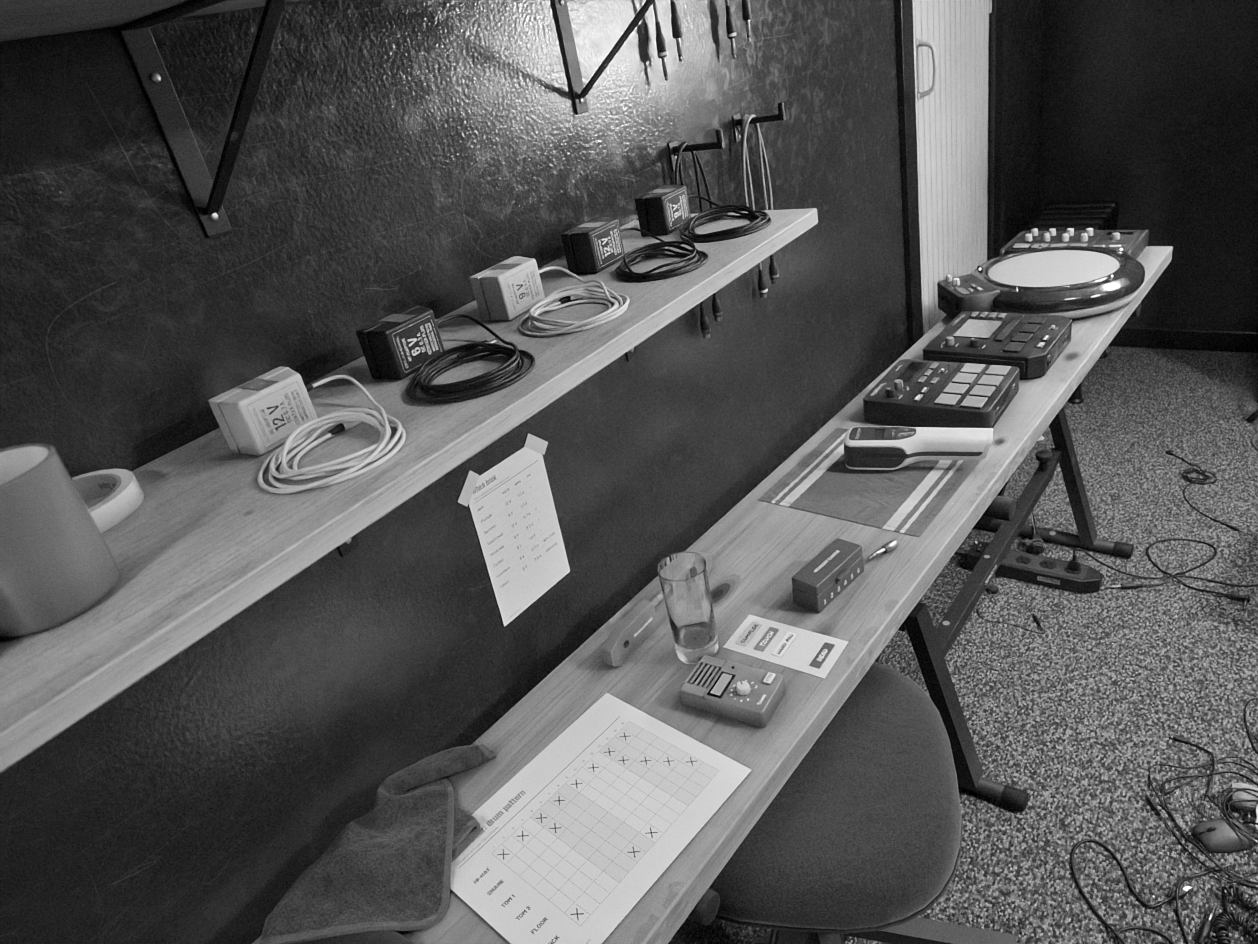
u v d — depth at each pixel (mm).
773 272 1527
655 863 819
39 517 506
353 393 808
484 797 935
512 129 1036
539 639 1208
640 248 1020
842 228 1811
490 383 751
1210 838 1439
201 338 775
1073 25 2771
